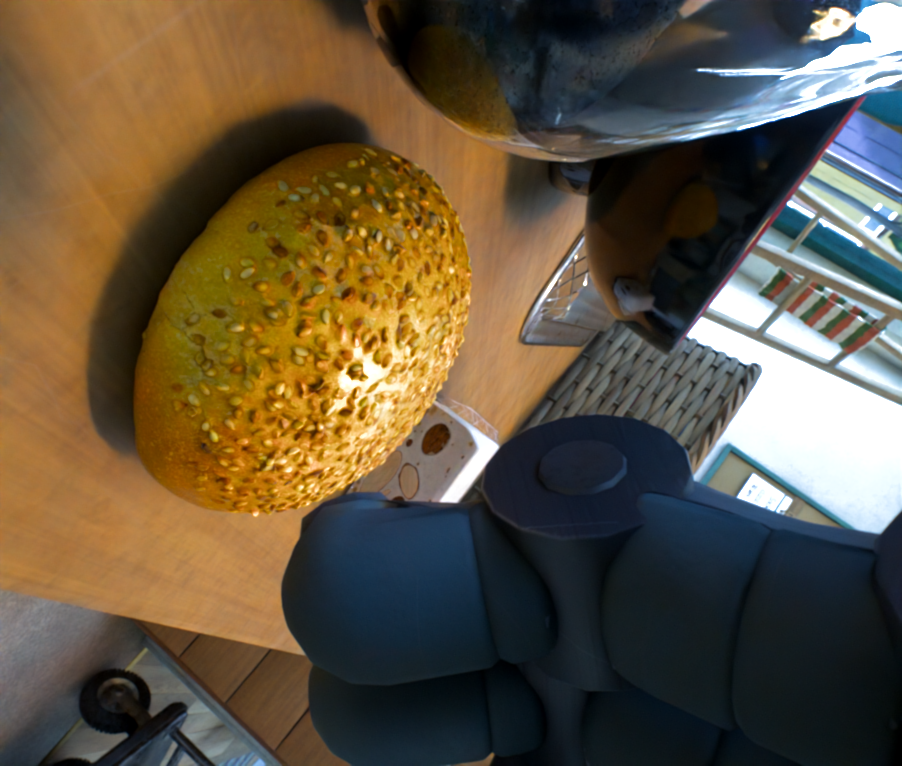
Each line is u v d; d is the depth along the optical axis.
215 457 0.111
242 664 1.880
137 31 0.082
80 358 0.108
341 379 0.108
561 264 0.333
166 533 0.169
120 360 0.116
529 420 0.596
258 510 0.128
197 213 0.109
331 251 0.103
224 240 0.101
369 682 0.061
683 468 0.057
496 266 0.254
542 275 0.321
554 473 0.059
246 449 0.110
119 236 0.099
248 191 0.105
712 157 0.175
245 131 0.106
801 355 2.401
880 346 2.645
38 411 0.107
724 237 0.178
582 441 0.062
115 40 0.080
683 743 0.063
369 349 0.108
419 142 0.152
